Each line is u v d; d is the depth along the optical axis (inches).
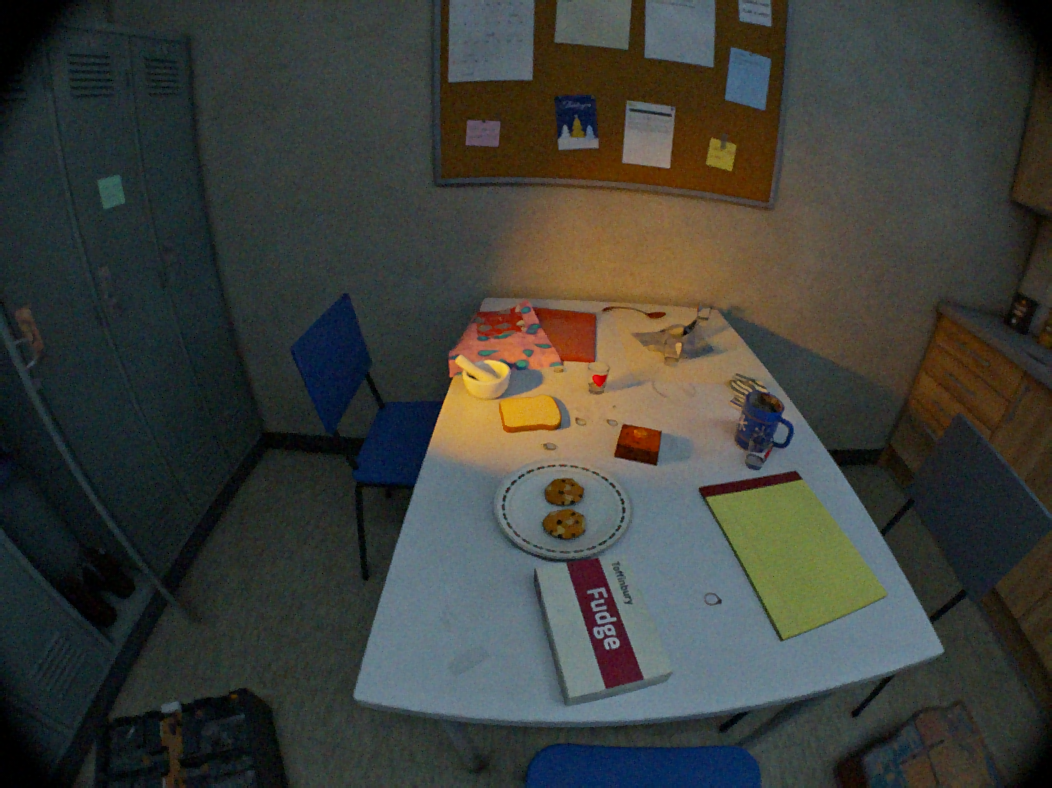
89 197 28.58
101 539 38.17
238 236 52.26
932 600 44.85
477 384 34.49
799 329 58.32
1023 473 36.62
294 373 64.95
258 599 47.29
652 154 46.36
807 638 17.73
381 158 47.56
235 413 62.49
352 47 39.20
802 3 33.26
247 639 42.05
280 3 34.58
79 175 26.44
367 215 51.63
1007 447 39.98
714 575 21.75
